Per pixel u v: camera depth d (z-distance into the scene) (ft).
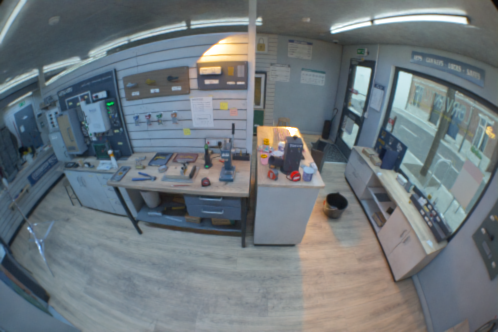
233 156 5.658
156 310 3.982
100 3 1.979
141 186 4.563
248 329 3.802
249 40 4.037
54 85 4.249
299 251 6.043
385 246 5.323
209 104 5.147
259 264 5.650
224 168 5.179
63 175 9.060
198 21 6.588
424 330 2.252
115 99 4.795
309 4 3.829
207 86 4.775
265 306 4.412
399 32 3.486
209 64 4.401
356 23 4.487
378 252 5.604
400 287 4.122
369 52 7.424
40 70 3.668
